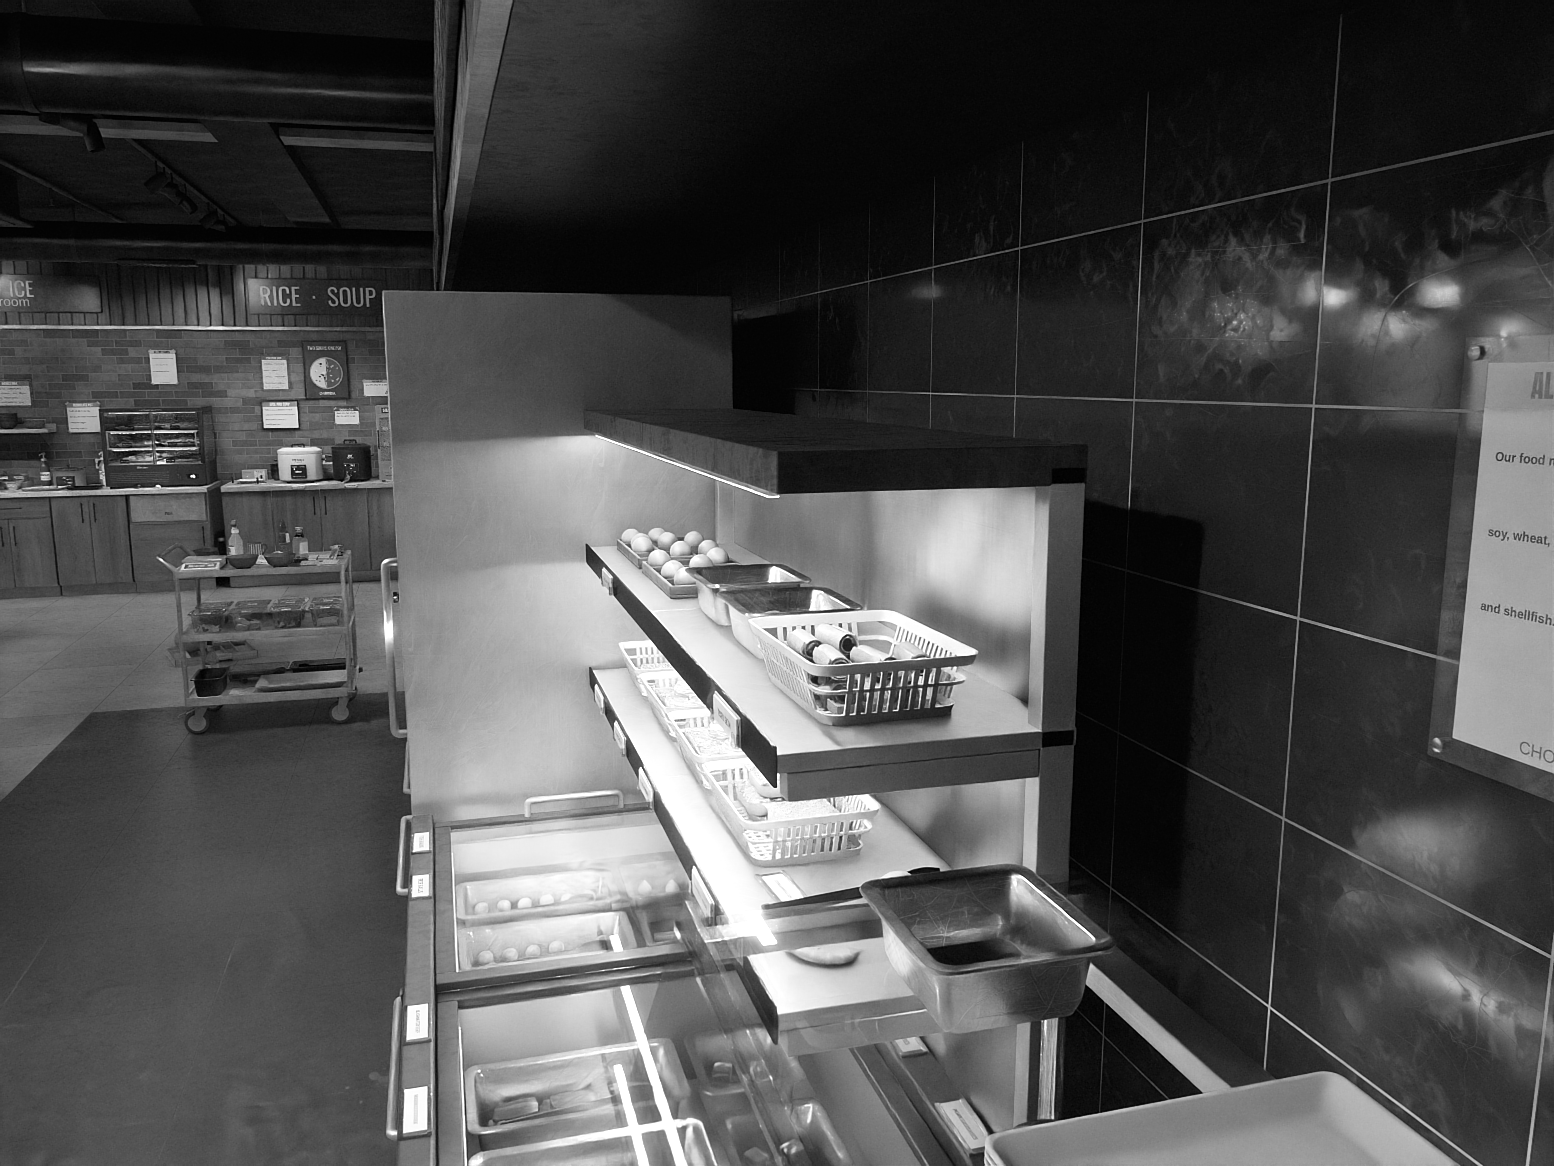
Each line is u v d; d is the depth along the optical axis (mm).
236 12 3894
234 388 10968
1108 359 1442
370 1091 3120
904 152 1701
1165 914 1382
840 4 1022
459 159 1756
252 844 4777
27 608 9697
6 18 3478
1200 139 1250
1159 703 1374
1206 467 1268
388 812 5128
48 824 4993
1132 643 1422
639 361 2558
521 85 1304
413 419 2453
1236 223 1201
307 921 4099
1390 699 1035
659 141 1617
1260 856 1214
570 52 1172
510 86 1308
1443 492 970
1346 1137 729
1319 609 1115
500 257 3176
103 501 10154
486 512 2523
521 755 2629
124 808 5179
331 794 5351
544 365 2506
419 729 2559
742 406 3161
